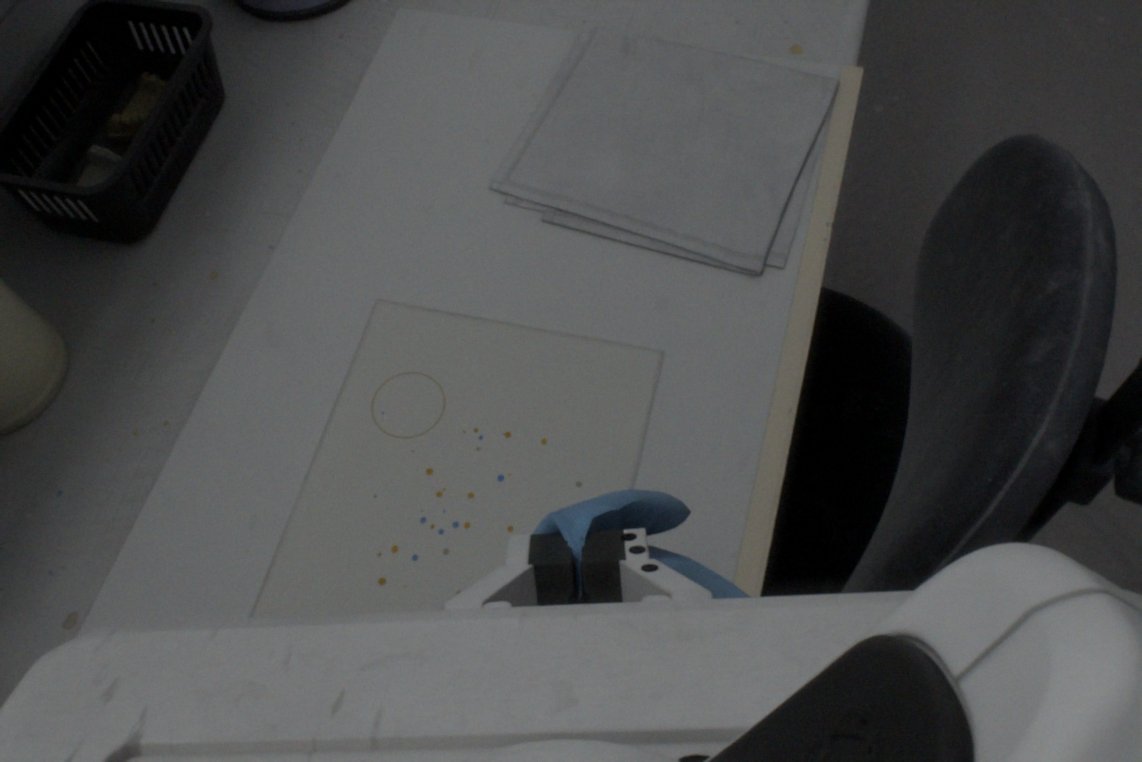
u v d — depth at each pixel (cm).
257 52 96.3
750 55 87.2
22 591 70.4
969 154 182.6
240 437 74.0
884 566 66.7
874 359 105.1
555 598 22.9
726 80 85.4
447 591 66.0
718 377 71.6
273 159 88.8
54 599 69.8
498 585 21.8
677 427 70.0
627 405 71.3
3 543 72.6
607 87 86.8
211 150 90.3
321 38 96.1
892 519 75.3
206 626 19.9
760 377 71.1
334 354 76.7
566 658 17.6
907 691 7.2
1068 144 180.9
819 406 102.8
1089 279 67.8
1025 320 68.8
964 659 7.1
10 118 83.2
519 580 22.2
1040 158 75.7
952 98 189.7
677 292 75.7
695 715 15.9
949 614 7.5
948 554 63.6
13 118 83.4
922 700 7.0
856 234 176.8
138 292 83.0
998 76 191.1
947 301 87.4
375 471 71.1
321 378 75.7
